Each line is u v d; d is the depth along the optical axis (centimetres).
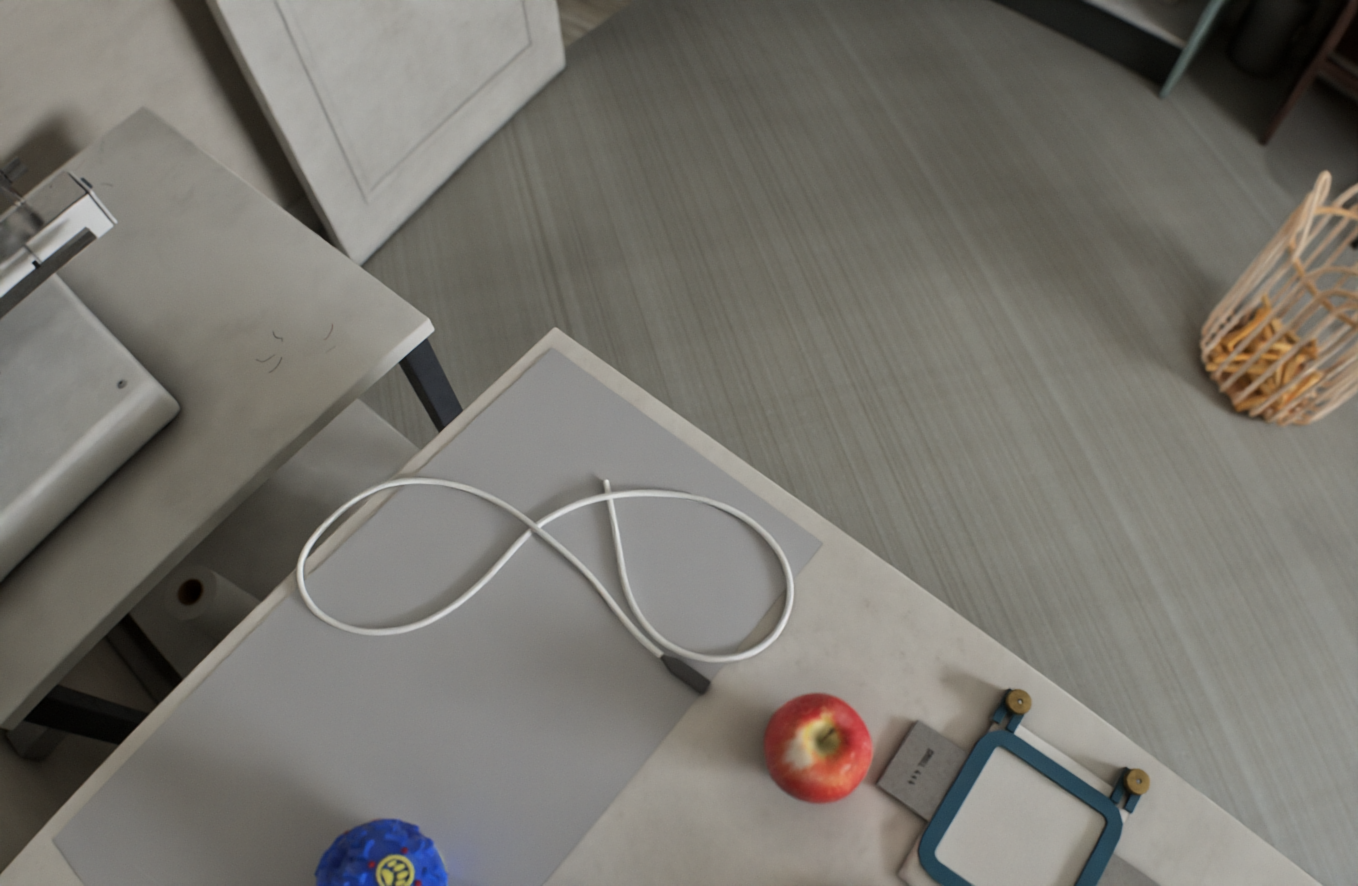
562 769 58.1
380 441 149.2
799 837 56.0
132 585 83.6
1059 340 181.8
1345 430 171.5
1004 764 57.4
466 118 198.4
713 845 55.9
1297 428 171.8
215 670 61.3
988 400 175.2
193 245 103.8
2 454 81.6
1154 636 152.6
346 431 150.2
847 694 60.1
